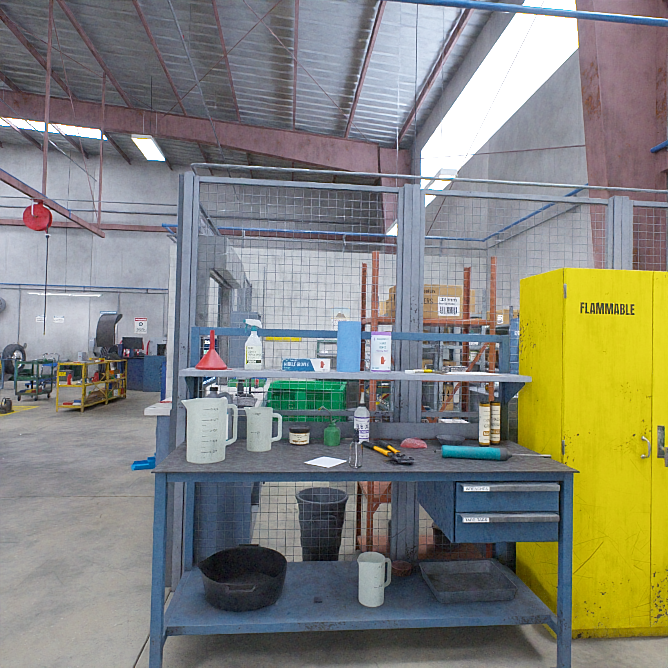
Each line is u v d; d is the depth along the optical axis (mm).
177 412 2686
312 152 13313
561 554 2070
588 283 2316
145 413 2764
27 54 11138
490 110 8127
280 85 11376
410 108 11778
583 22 4385
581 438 2296
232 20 9187
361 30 9107
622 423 2318
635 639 2332
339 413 2791
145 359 13056
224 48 9743
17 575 2812
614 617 2293
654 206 2998
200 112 13114
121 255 17183
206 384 2961
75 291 17007
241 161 16428
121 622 2369
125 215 17225
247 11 8905
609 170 4349
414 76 10441
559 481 2100
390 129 12986
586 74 4389
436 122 11397
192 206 2724
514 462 2166
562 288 2329
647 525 2319
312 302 7979
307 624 2036
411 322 2824
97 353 17033
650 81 4405
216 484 2803
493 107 8008
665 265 4250
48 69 8886
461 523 2021
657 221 4349
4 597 2571
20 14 9683
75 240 17043
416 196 2843
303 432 2410
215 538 2796
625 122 4373
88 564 2970
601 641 2309
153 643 1889
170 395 7729
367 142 13403
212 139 13060
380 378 2372
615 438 2313
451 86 10372
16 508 3911
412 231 2836
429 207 11791
